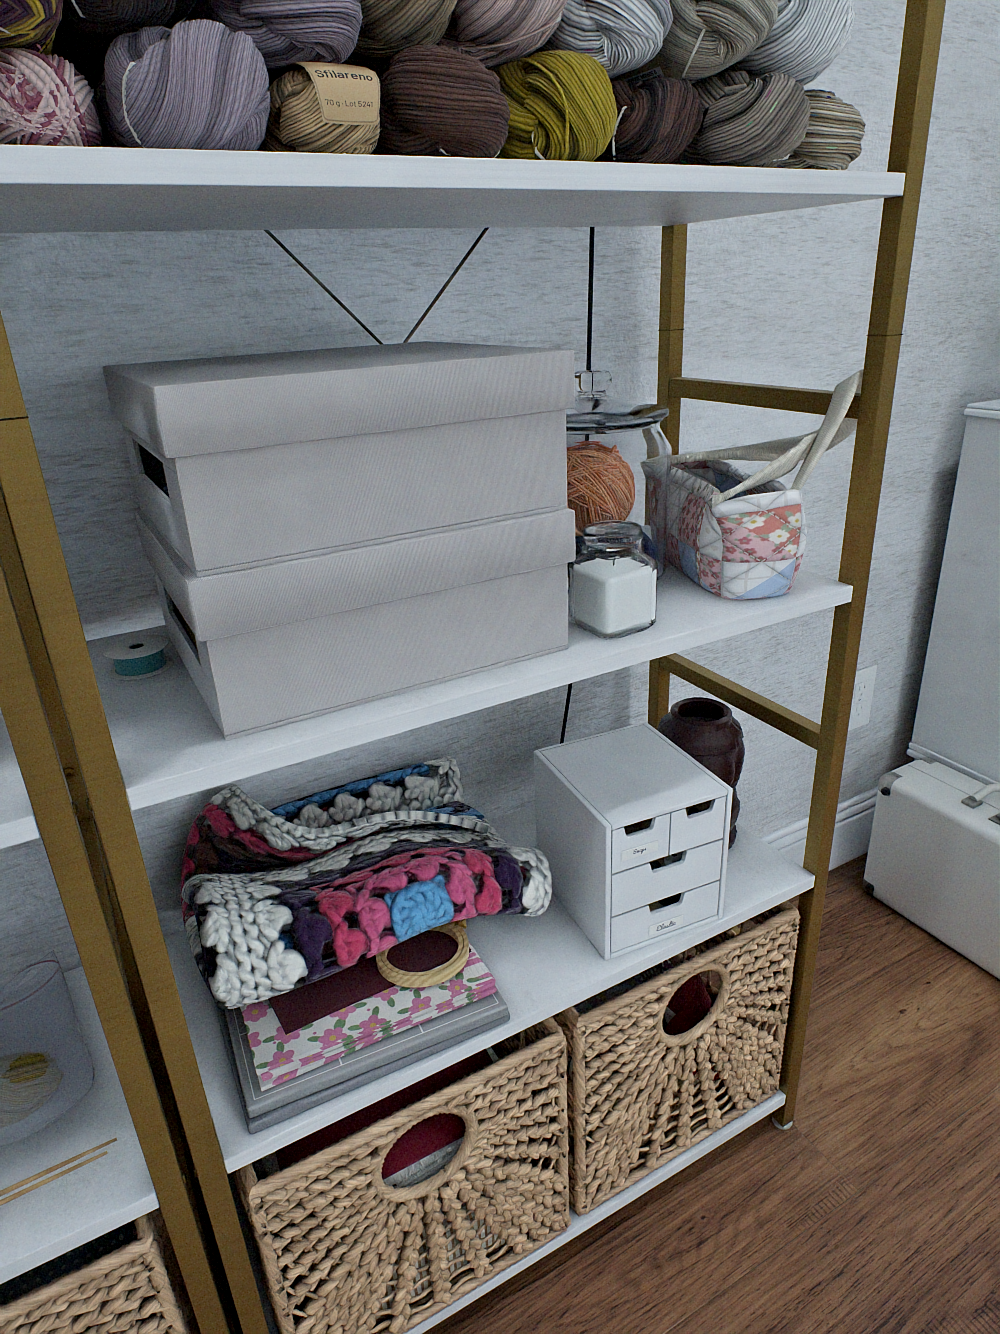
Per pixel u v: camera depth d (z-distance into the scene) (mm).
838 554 1302
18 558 689
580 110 524
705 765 913
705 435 1093
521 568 628
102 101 480
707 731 912
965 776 1394
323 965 714
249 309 777
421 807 991
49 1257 598
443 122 493
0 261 675
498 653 650
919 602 1449
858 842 1583
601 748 889
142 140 446
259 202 513
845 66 1010
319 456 531
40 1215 613
